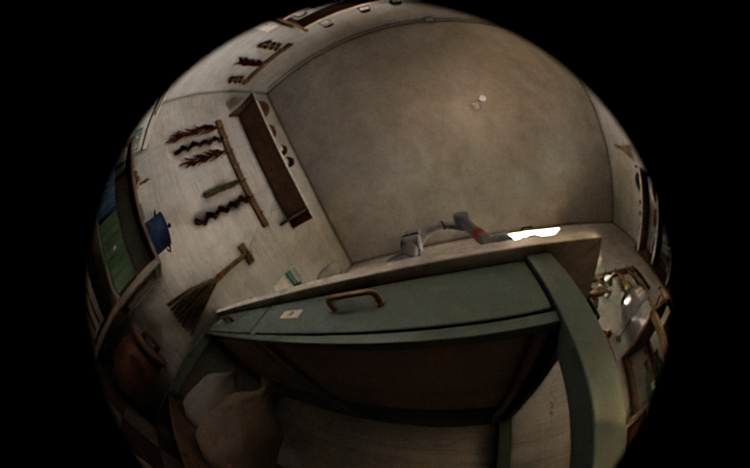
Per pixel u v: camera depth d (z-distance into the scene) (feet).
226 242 3.257
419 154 4.788
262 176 4.146
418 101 3.488
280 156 3.763
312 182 6.162
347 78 3.096
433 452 1.903
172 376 1.613
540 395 1.764
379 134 4.573
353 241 7.588
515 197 4.683
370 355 1.168
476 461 1.527
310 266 5.951
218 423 1.074
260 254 4.190
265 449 1.176
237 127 2.835
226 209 3.010
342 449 2.346
